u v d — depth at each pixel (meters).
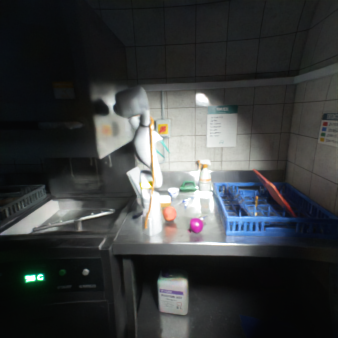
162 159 1.645
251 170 1.609
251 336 1.289
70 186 1.623
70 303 1.084
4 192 1.765
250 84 1.440
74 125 0.794
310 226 1.031
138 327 1.345
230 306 1.454
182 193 1.573
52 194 1.649
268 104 1.501
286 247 0.970
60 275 1.046
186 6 1.380
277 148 1.574
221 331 1.315
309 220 1.022
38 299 1.086
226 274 1.711
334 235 1.034
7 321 1.109
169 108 1.545
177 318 1.384
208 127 1.554
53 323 1.112
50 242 1.051
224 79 1.473
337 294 1.056
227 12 1.377
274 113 1.512
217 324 1.349
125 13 1.410
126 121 1.323
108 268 1.026
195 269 1.769
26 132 0.880
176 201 1.470
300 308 1.544
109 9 1.412
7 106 0.857
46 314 1.102
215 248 0.994
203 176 1.553
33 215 1.406
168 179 1.659
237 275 1.700
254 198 1.485
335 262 0.971
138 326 1.350
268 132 1.548
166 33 1.422
